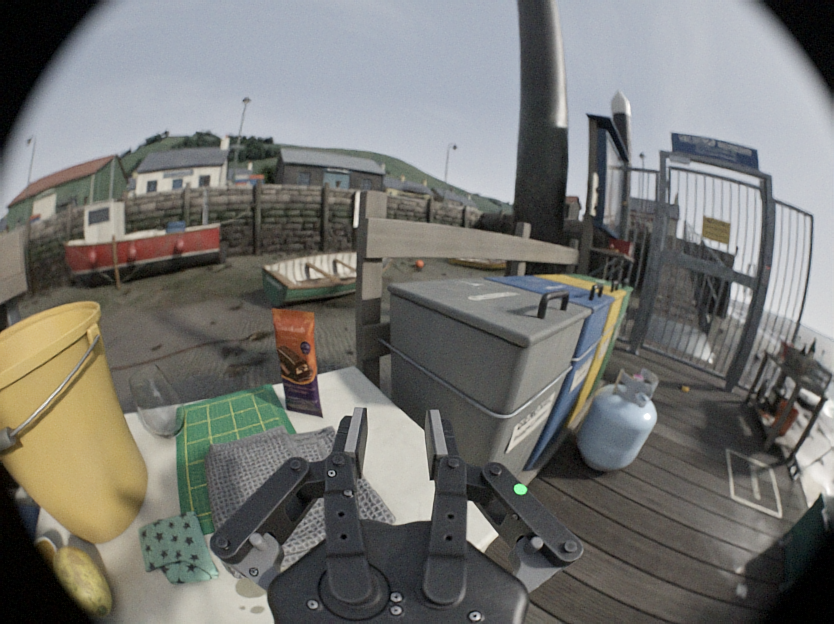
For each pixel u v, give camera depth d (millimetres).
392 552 61
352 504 73
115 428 130
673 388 1441
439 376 528
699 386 1424
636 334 2082
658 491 647
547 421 745
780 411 531
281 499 71
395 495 284
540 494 765
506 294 623
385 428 412
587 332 643
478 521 251
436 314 502
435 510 74
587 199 1533
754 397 961
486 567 56
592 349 797
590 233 1574
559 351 499
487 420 442
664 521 500
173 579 70
